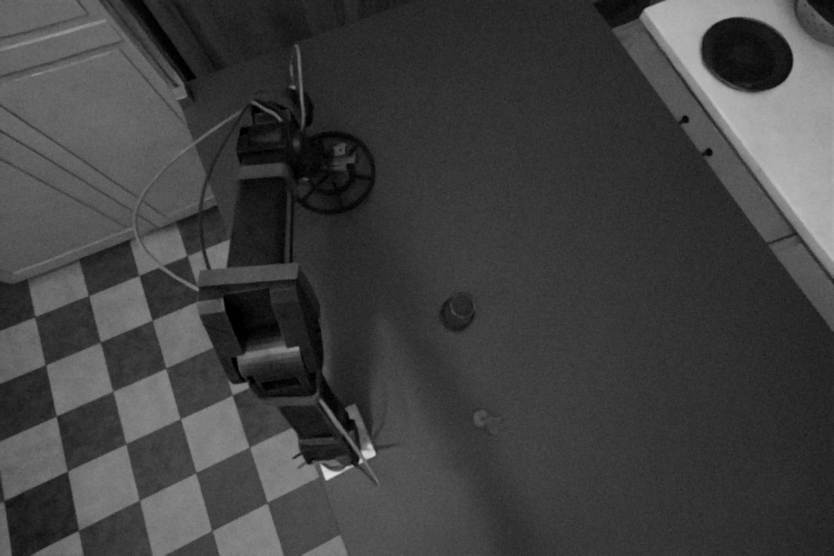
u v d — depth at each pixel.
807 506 0.738
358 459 0.670
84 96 1.110
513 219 0.872
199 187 1.653
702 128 1.052
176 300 1.721
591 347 0.804
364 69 0.966
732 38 1.026
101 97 1.132
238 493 1.533
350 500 0.723
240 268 0.387
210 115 0.924
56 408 1.599
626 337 0.810
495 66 0.977
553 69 0.978
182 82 0.907
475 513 0.721
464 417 0.764
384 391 0.773
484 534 0.713
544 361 0.795
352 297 0.820
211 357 1.662
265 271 0.385
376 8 1.252
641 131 0.938
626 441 0.759
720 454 0.756
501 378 0.784
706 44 1.009
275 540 1.494
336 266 0.836
